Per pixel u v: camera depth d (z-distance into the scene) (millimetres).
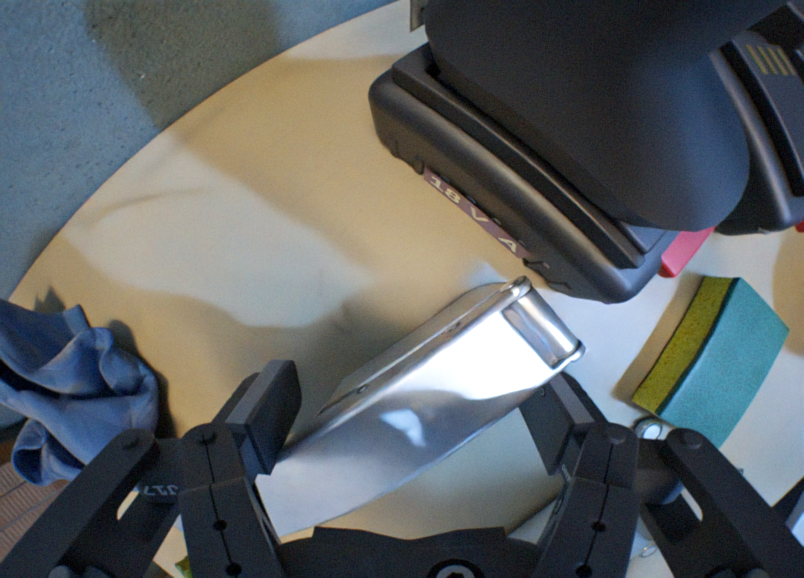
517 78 55
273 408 88
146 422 126
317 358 141
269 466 81
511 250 127
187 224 137
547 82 52
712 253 131
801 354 134
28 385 125
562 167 71
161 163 135
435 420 86
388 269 137
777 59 67
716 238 130
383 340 139
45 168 101
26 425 119
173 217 137
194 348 142
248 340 141
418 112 87
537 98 56
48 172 104
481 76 59
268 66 129
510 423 141
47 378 101
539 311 87
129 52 81
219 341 142
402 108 88
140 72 94
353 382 117
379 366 113
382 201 134
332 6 114
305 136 132
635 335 136
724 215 61
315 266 137
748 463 141
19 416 331
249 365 142
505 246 129
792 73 67
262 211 136
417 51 75
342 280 138
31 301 144
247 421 74
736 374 112
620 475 52
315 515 87
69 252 140
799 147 72
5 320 101
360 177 133
